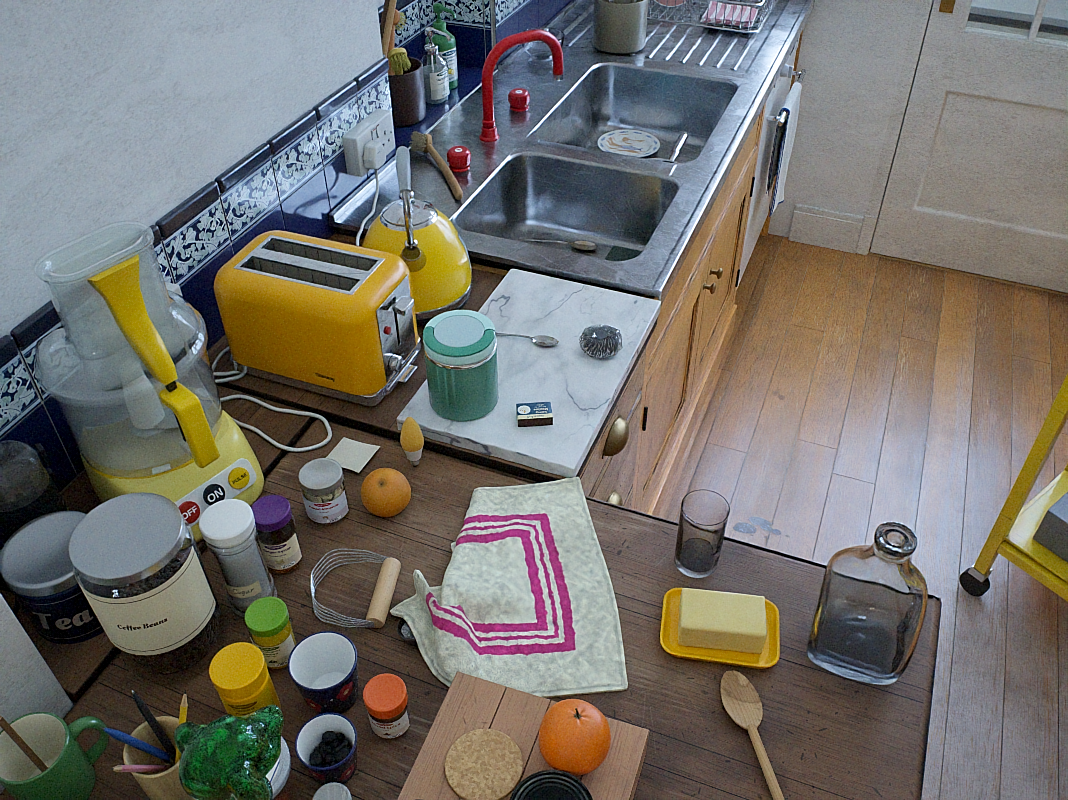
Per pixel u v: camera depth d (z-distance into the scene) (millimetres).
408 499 1292
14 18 1086
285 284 1398
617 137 2522
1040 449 1894
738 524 2410
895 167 3153
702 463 2583
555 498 1326
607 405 1440
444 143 2111
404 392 1504
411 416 1423
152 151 1364
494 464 1390
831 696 1084
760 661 1118
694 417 2637
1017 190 3047
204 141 1466
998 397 2779
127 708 1080
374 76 1867
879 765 1017
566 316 1615
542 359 1525
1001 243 3170
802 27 2756
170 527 1021
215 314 1592
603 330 1531
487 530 1266
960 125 2990
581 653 1131
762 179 2960
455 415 1401
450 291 1613
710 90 2414
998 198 3089
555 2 2710
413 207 1578
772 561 1240
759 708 1066
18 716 1015
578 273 1698
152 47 1309
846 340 3000
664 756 1031
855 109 3084
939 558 2316
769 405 2764
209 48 1421
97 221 1298
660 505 2420
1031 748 1919
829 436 2659
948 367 2891
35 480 1237
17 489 1225
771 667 1116
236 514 1094
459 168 2005
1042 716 1975
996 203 3103
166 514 1036
